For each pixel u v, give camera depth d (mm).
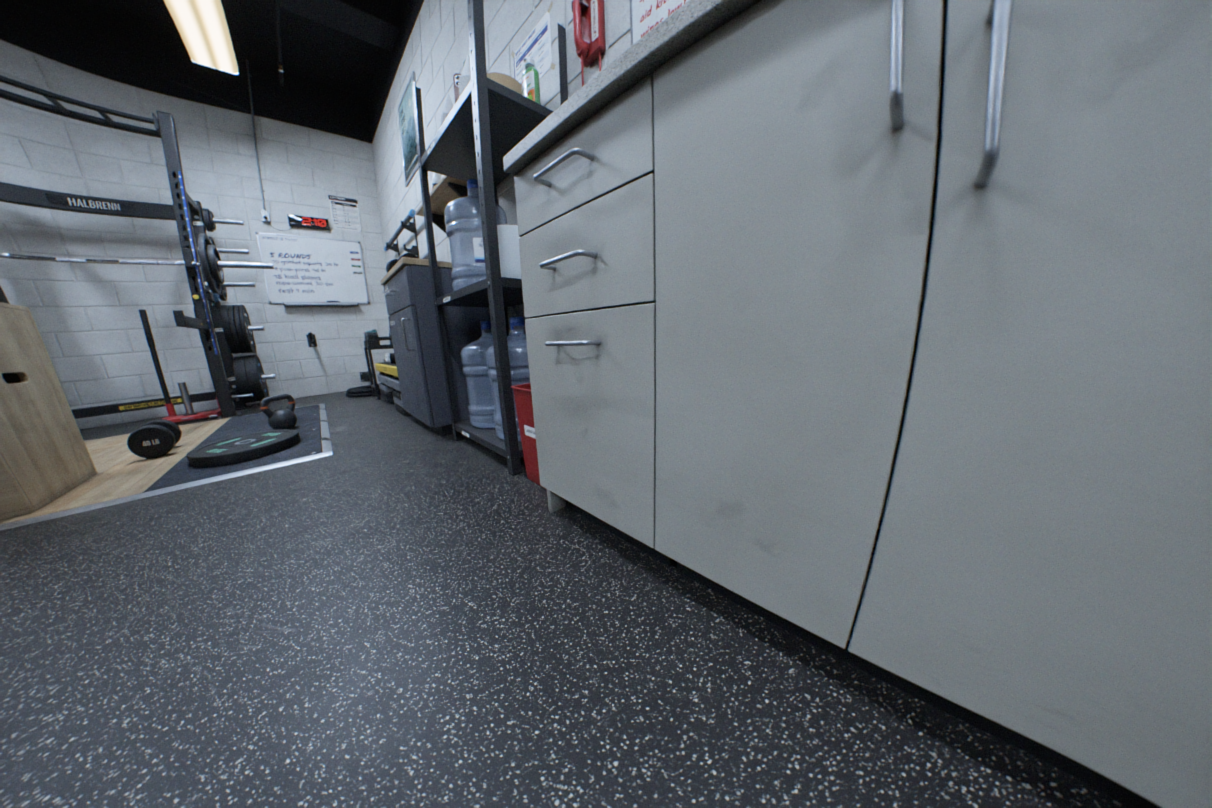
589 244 551
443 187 1553
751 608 535
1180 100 151
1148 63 155
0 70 1639
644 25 787
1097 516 206
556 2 1001
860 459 325
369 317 3514
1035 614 239
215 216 2467
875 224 278
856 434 324
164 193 2199
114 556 649
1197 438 167
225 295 2514
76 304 1954
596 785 315
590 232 543
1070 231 192
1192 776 188
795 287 339
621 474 609
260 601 556
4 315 877
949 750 310
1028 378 225
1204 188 151
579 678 436
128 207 1938
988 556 260
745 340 391
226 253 2571
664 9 739
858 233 289
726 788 306
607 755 343
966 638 278
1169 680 188
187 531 773
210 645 453
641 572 647
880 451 311
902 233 265
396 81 2338
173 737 322
